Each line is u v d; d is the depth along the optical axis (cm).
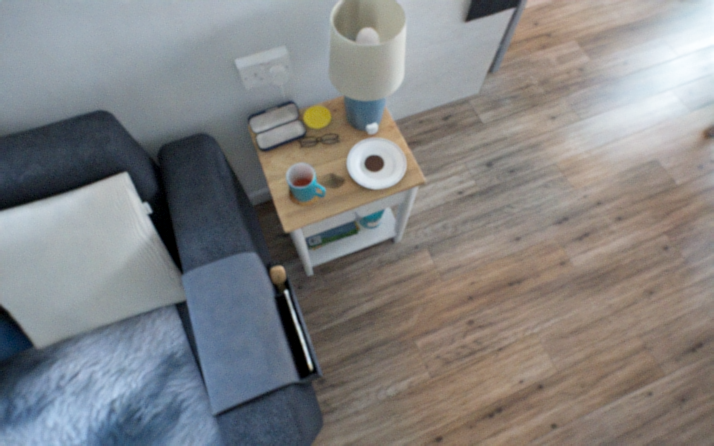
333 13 94.0
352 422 139.8
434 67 168.1
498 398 143.0
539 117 193.5
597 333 152.2
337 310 155.6
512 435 138.2
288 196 114.3
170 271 109.2
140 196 103.8
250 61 104.4
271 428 83.1
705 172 181.2
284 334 99.1
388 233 158.0
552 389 144.2
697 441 137.6
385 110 126.8
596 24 219.2
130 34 88.2
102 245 95.8
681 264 163.4
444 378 145.6
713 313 155.4
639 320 154.2
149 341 111.1
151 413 103.7
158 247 105.2
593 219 171.6
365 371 146.5
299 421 85.9
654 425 139.5
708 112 194.9
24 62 84.8
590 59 208.8
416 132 189.8
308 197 110.2
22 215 88.0
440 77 175.9
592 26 218.6
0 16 75.7
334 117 125.6
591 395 143.4
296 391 93.0
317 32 107.1
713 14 222.6
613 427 139.3
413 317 154.5
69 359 108.0
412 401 142.5
